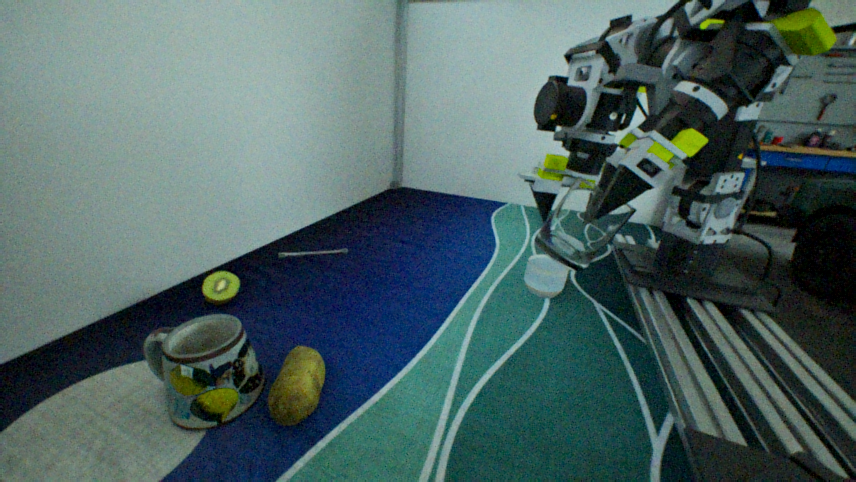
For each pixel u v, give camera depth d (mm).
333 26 848
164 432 344
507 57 1073
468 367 454
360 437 351
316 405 366
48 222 427
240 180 682
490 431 366
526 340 514
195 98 566
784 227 3883
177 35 522
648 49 354
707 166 574
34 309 431
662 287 602
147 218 534
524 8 1009
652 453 354
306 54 782
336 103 921
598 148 500
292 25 727
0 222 389
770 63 318
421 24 1133
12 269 406
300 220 879
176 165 559
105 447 326
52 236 433
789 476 282
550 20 996
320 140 890
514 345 501
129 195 505
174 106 538
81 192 452
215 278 550
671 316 527
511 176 1206
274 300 574
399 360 459
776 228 3827
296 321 524
